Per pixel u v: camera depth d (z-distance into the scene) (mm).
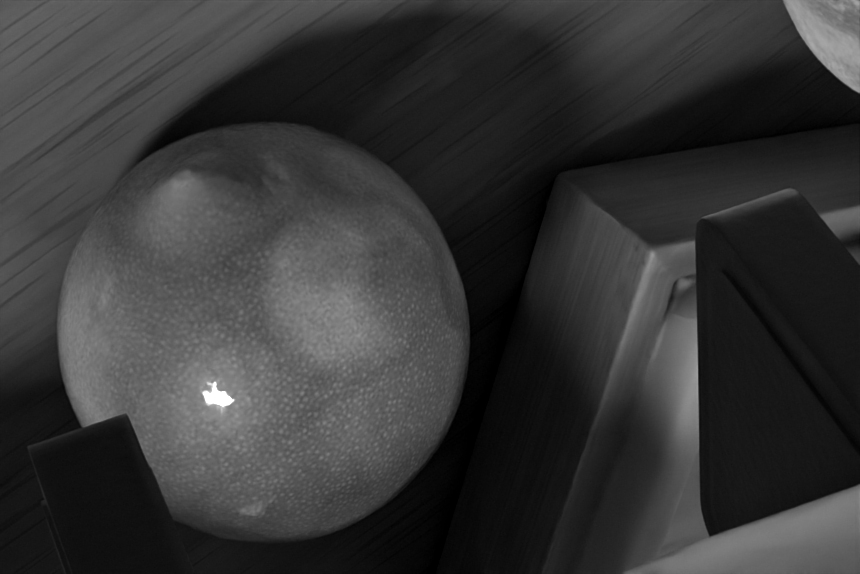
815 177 349
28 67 278
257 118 306
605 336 327
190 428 268
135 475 79
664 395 325
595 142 351
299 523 280
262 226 268
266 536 283
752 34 356
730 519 96
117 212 278
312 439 269
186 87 295
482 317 362
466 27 318
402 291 272
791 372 83
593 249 332
